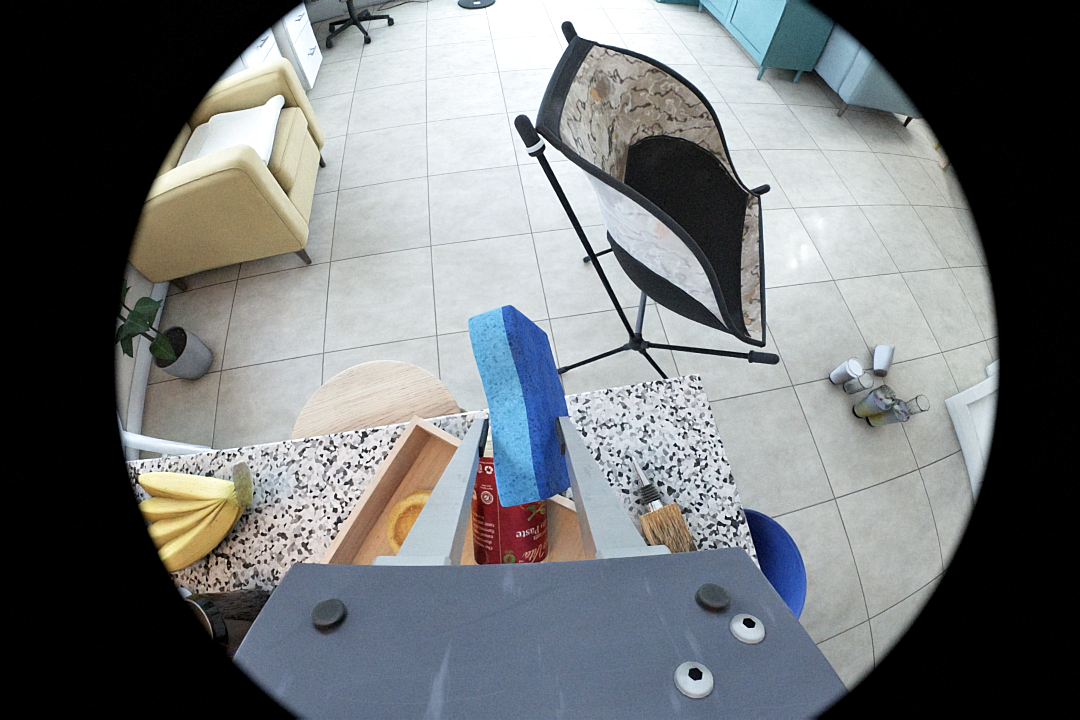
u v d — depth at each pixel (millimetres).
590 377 1468
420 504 371
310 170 1604
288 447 434
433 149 1936
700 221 1222
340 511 410
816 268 1725
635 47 2434
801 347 1555
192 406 1356
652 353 1518
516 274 1641
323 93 2148
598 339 1534
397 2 2701
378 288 1591
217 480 381
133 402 1276
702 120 990
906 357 1559
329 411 715
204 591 361
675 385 483
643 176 1102
